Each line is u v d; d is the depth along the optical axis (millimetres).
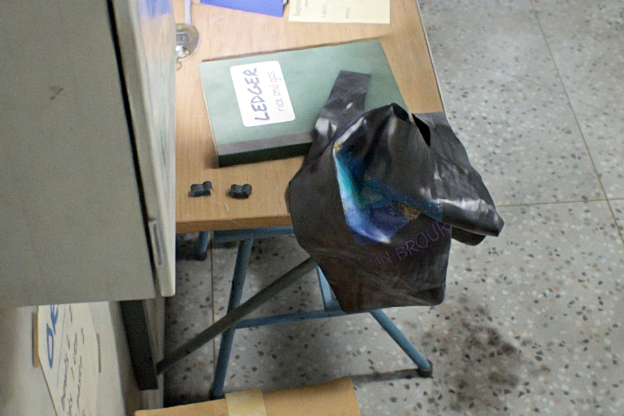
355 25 1572
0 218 661
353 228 1281
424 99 1457
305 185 1315
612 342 2137
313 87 1441
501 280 2248
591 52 2781
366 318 2179
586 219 2370
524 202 2406
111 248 690
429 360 2080
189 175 1355
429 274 1336
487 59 2761
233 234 1726
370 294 1380
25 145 620
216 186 1341
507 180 2454
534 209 2391
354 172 1338
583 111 2620
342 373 2085
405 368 2093
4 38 564
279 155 1372
